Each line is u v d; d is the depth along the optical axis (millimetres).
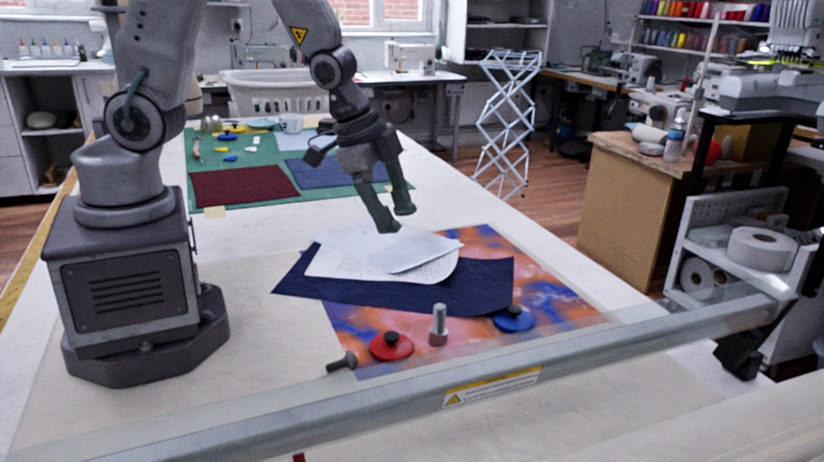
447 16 4810
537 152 5251
